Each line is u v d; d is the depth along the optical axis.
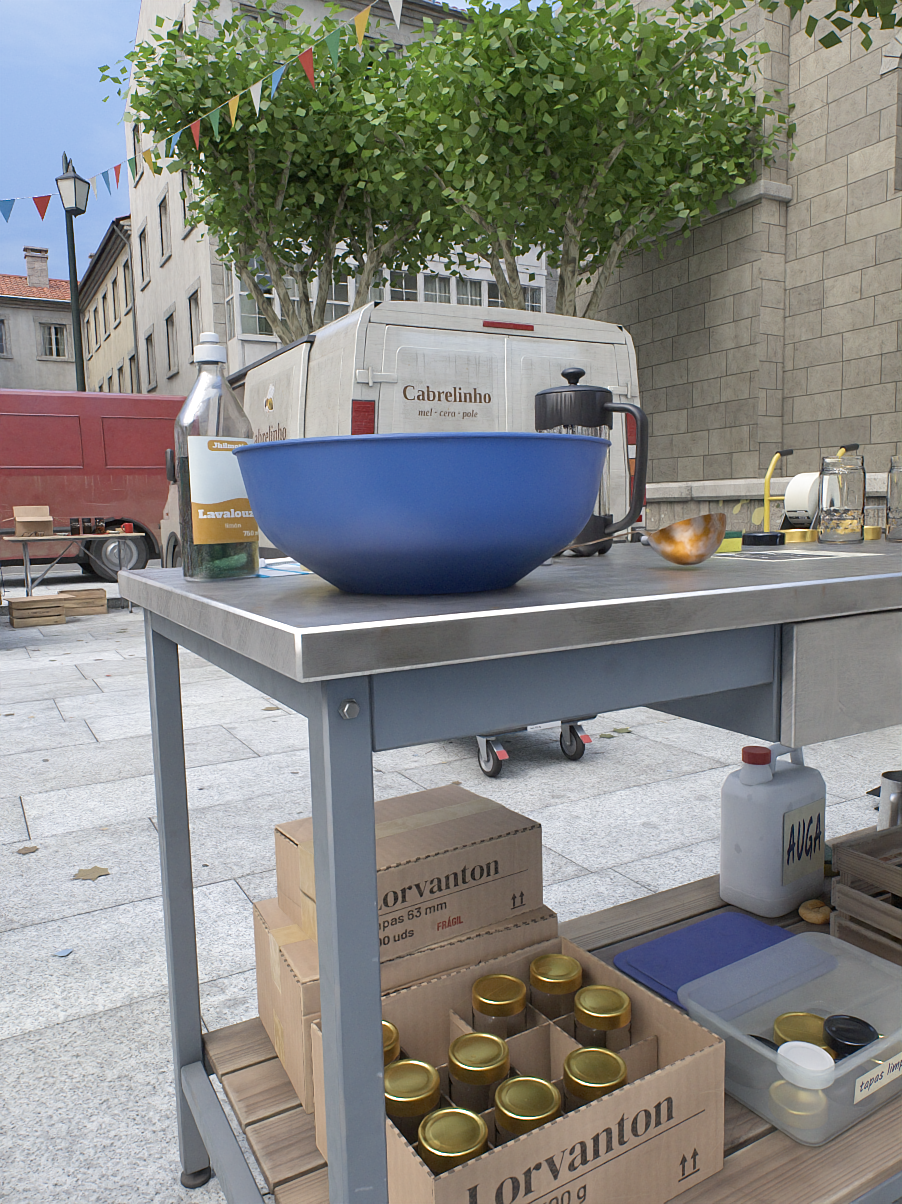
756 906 1.528
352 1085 0.614
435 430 4.497
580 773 3.017
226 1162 1.006
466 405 4.573
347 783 0.591
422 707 0.618
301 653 0.540
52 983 1.747
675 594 0.691
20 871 2.301
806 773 1.564
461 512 0.650
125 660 5.576
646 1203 0.894
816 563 0.968
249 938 1.911
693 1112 0.919
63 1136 1.315
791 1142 0.991
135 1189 1.208
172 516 7.870
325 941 0.611
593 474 0.725
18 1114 1.366
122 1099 1.395
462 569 0.698
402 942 1.087
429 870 1.101
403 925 1.086
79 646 6.222
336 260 14.162
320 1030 0.993
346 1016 0.606
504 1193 0.794
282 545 0.729
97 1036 1.565
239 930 1.948
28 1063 1.492
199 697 4.407
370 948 0.611
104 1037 1.561
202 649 0.879
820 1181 0.933
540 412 1.177
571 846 2.377
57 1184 1.221
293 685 0.638
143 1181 1.223
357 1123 0.618
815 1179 0.936
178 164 11.268
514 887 1.179
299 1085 1.077
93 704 4.305
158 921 2.001
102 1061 1.493
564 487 0.689
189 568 0.916
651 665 0.719
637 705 0.717
